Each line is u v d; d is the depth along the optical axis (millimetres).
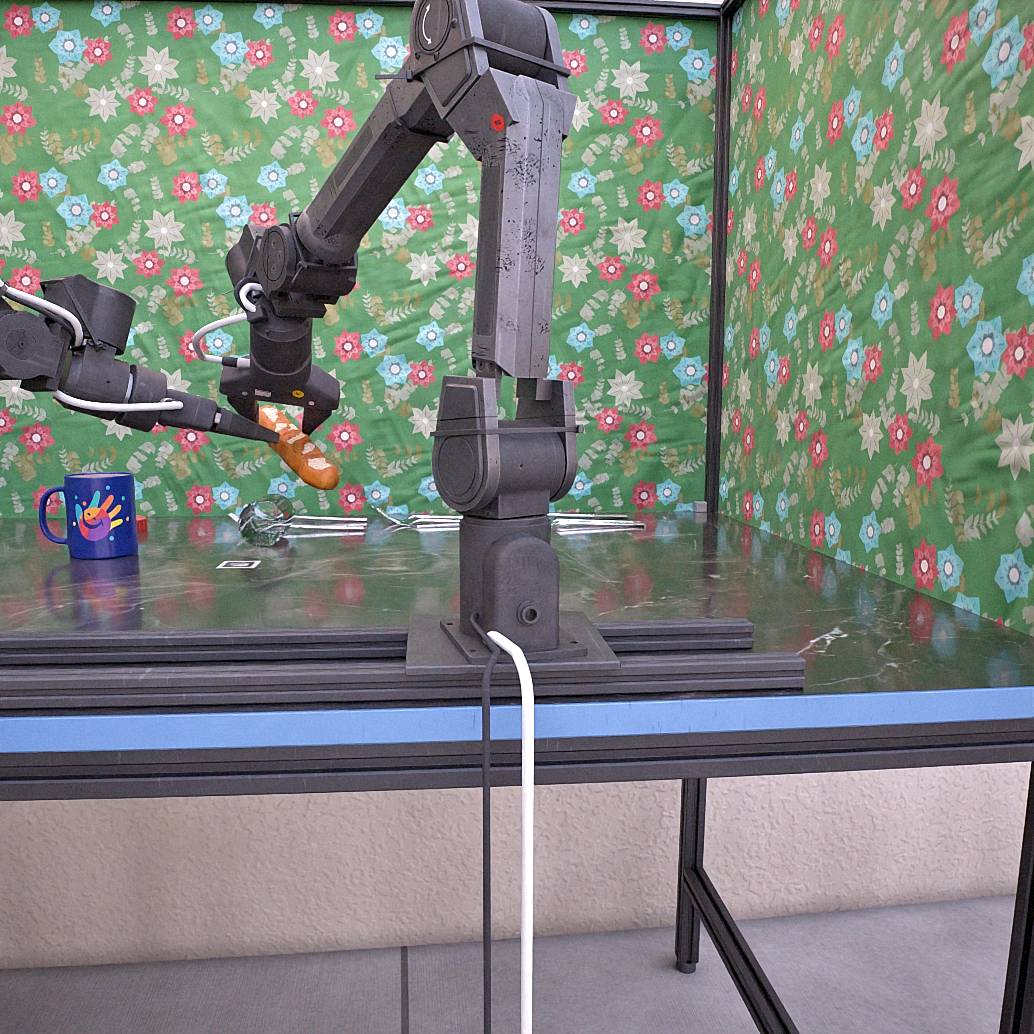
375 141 643
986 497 772
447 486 585
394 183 685
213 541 1192
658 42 1408
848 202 1021
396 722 550
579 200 1434
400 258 1422
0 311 722
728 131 1421
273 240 755
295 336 814
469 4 530
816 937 1719
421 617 671
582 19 1392
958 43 795
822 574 972
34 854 1578
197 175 1374
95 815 1582
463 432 564
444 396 578
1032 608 712
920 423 878
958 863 1830
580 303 1459
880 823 1791
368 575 963
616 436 1498
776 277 1242
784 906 1791
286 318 813
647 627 670
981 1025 1459
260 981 1585
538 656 563
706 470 1514
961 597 812
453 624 631
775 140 1234
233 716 540
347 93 1377
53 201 1359
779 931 1741
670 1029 1465
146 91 1348
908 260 894
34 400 1401
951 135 812
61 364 771
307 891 1655
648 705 564
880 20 934
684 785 1579
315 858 1647
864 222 984
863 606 820
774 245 1246
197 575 960
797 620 768
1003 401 746
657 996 1550
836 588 899
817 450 1118
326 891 1659
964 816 1815
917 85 867
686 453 1513
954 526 822
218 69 1353
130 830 1594
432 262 1427
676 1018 1492
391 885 1674
